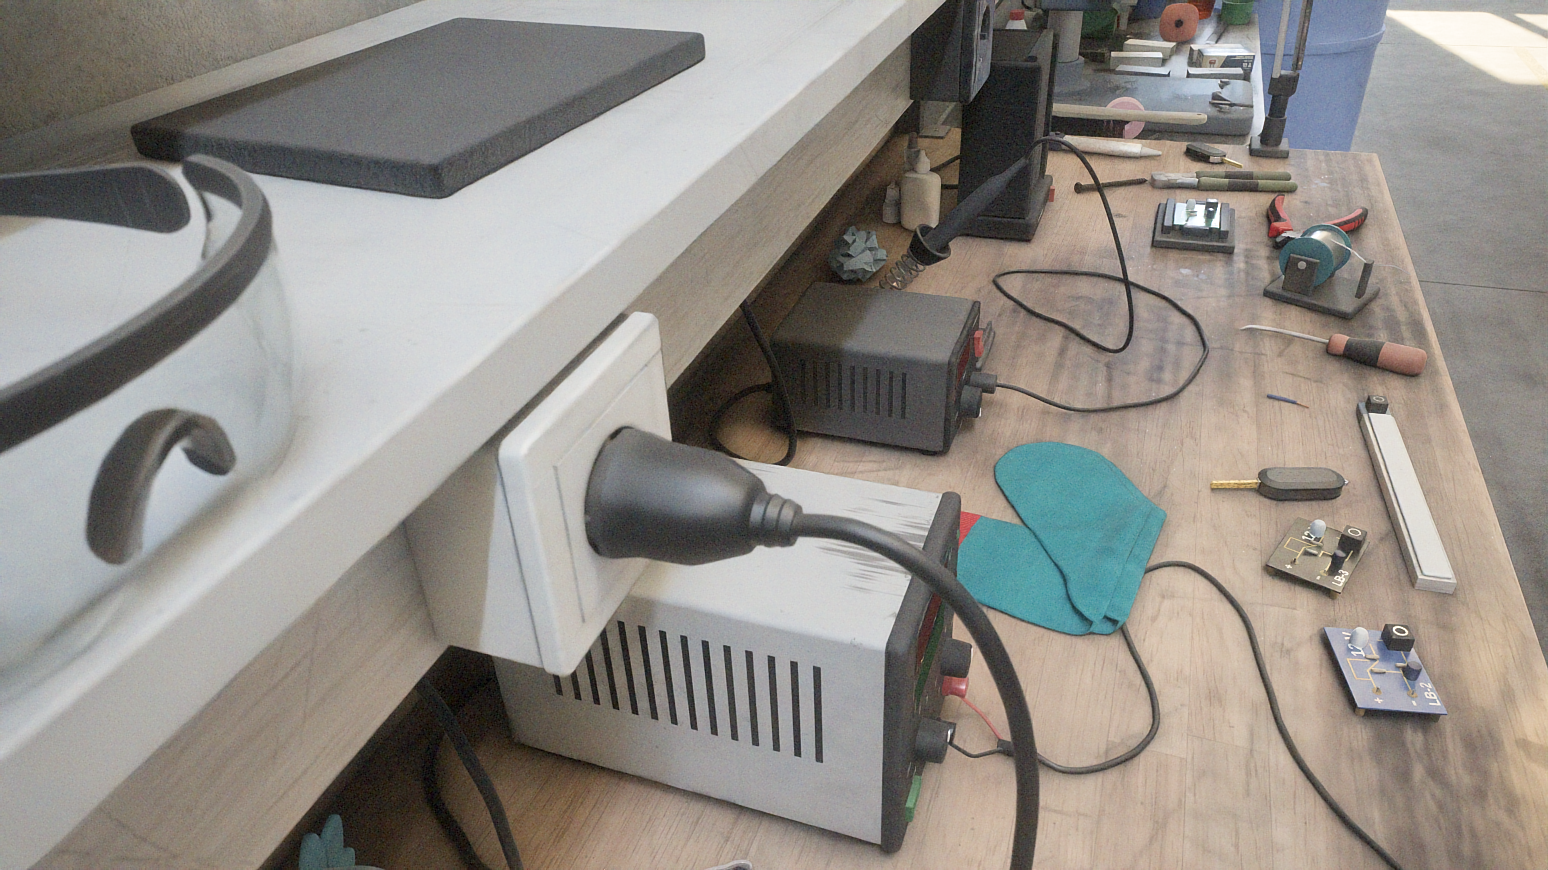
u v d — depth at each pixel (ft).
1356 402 3.128
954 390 2.861
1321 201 4.441
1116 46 7.805
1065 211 4.472
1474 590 2.440
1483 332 9.466
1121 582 2.447
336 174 1.135
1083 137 5.277
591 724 2.008
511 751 2.154
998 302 3.778
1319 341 3.389
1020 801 1.031
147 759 0.576
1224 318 3.604
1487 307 9.858
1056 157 5.046
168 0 1.551
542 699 2.019
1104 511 2.711
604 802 2.040
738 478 0.967
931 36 2.461
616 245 0.988
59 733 0.523
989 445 3.015
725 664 1.784
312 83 1.363
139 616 0.572
